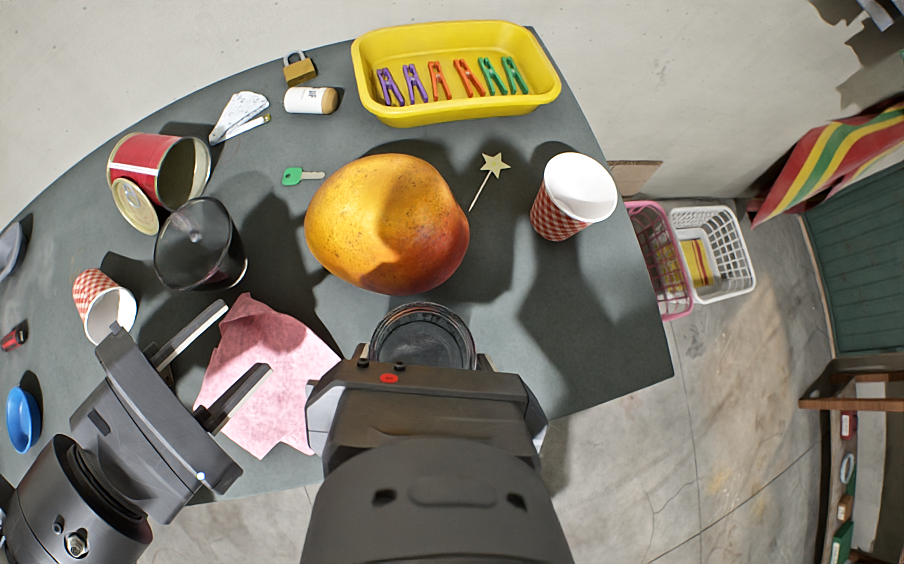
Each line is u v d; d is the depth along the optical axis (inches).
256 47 12.82
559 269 15.02
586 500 48.91
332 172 14.19
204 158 12.69
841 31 8.54
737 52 16.55
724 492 52.05
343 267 11.08
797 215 59.99
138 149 9.89
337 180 10.19
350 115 14.44
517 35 14.19
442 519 3.09
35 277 11.63
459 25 13.52
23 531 2.85
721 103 24.69
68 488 3.87
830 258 53.81
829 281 55.90
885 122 15.63
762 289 55.83
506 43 14.93
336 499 3.67
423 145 14.72
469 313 14.47
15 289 11.24
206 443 6.77
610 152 35.38
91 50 6.50
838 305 54.59
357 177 9.88
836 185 31.32
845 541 44.23
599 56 19.36
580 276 15.12
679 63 19.43
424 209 9.98
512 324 14.64
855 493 50.54
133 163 9.92
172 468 6.16
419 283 11.37
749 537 52.57
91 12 4.57
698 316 53.05
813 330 57.94
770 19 11.47
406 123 14.12
